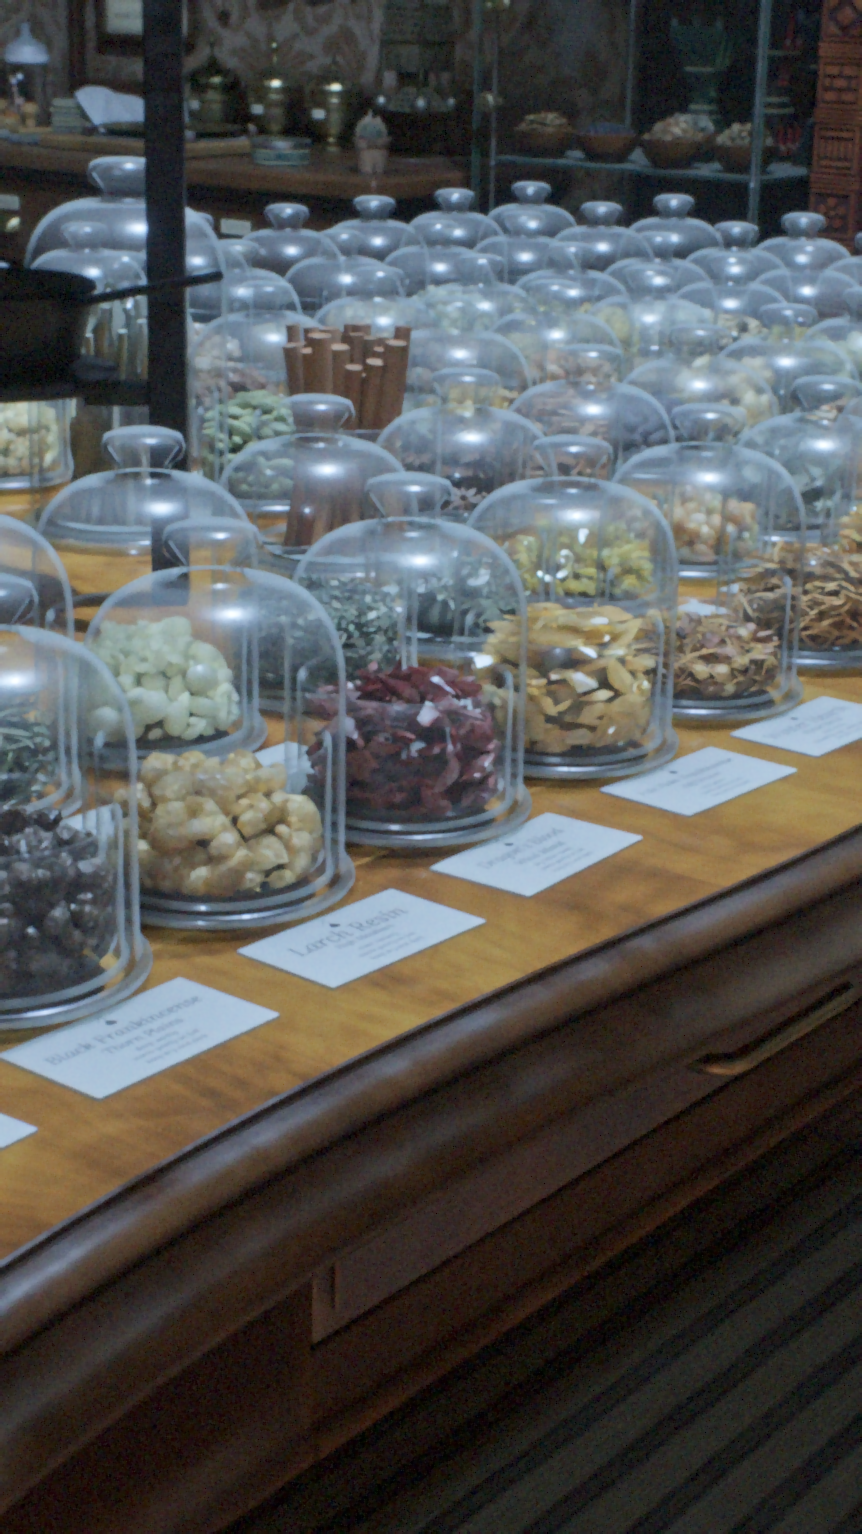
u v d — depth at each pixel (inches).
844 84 111.78
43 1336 22.99
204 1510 29.84
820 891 33.93
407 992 29.48
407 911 31.86
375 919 31.57
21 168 139.80
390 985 29.67
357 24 144.25
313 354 47.89
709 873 33.59
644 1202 37.22
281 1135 26.18
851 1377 76.75
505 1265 34.33
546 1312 80.03
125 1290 23.95
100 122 145.99
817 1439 73.47
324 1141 26.57
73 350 44.80
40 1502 27.37
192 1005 28.85
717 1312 80.27
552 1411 74.57
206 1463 29.74
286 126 144.32
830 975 33.24
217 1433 29.78
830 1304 80.92
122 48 156.30
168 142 43.84
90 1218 24.24
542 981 30.15
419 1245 32.28
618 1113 35.79
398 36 133.45
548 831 34.92
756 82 112.65
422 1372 32.89
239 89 147.18
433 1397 75.14
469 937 31.19
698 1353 77.87
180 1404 29.08
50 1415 22.40
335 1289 31.00
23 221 141.38
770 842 34.83
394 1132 27.41
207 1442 29.66
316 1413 31.36
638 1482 71.18
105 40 157.04
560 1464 71.94
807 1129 93.08
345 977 29.75
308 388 48.50
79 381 44.27
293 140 131.08
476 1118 28.17
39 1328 22.92
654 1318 79.83
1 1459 21.76
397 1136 27.41
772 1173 89.62
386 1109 27.41
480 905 32.25
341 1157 26.74
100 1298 23.69
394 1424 73.71
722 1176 38.68
